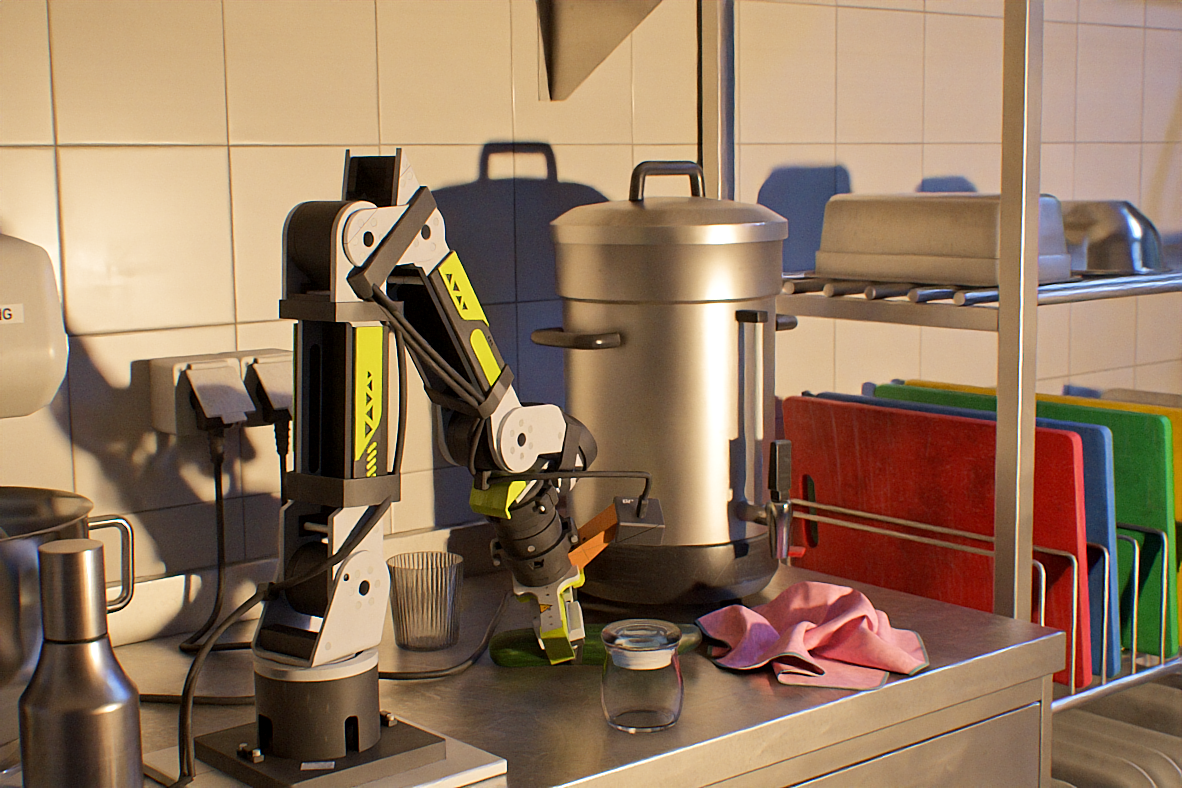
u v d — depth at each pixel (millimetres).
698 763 1370
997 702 1643
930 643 1641
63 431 1640
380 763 1264
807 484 2242
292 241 1276
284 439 1710
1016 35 1743
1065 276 1967
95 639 1081
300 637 1268
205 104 1701
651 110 2074
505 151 1941
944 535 2057
